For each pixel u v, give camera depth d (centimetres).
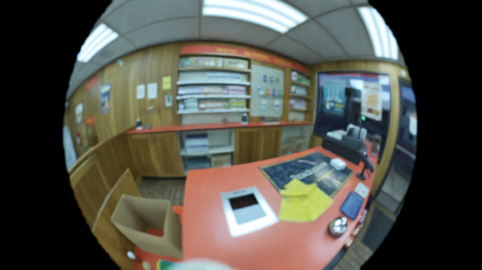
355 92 117.9
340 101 159.5
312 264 9.7
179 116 166.5
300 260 12.7
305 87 235.7
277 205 35.4
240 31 125.8
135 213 28.7
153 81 136.3
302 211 29.9
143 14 38.1
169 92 151.9
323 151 79.2
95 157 34.6
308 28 86.6
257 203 43.4
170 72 143.5
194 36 128.3
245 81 187.7
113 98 105.9
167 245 19.0
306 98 240.3
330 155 71.0
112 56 67.5
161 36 100.0
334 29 62.8
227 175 54.3
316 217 25.8
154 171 142.8
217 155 187.6
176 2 46.5
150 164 138.1
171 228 26.2
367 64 72.7
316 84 209.8
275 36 130.2
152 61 125.0
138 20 41.9
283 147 220.2
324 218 24.2
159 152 140.3
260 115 212.7
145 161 133.9
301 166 60.6
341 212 23.1
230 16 88.8
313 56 165.5
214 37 140.9
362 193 25.2
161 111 154.5
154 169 142.2
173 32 101.6
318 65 189.5
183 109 156.1
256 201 44.4
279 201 37.3
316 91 214.3
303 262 11.6
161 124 159.3
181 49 135.9
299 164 63.0
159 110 152.7
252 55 176.4
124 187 32.2
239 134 175.9
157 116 153.7
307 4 45.9
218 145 198.9
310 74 219.5
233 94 173.3
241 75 182.7
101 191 30.8
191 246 18.1
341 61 128.9
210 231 24.6
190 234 22.0
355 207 20.9
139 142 124.6
